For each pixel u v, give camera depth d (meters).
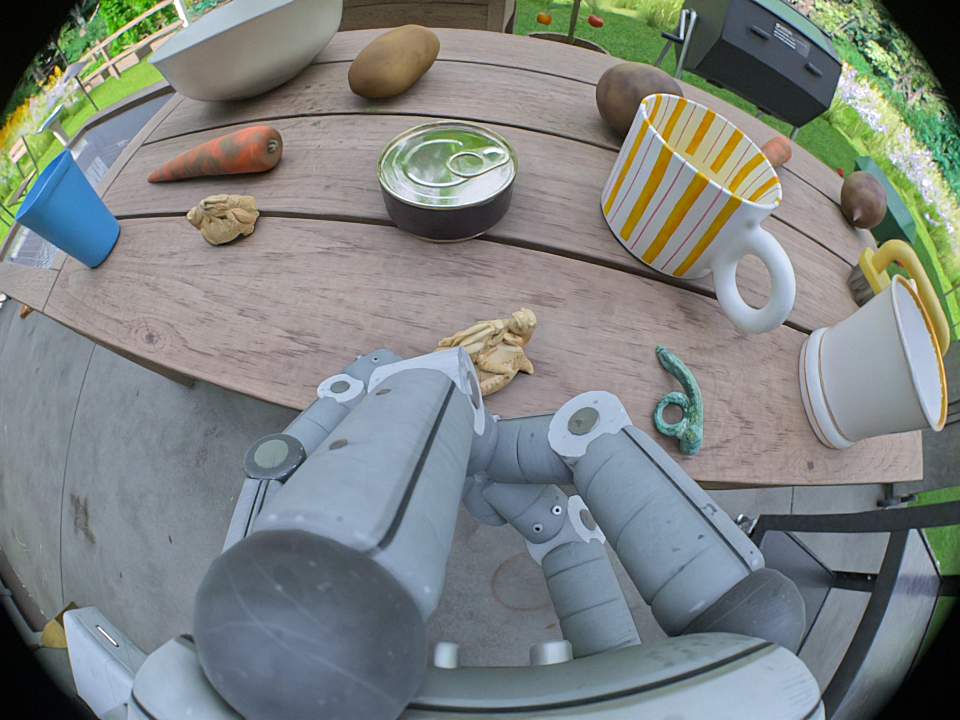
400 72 0.205
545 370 0.165
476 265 0.181
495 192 0.160
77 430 0.822
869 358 0.111
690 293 0.185
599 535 0.088
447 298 0.174
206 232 0.169
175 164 0.183
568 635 0.068
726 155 0.162
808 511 0.890
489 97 0.239
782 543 0.684
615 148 0.227
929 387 0.092
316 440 0.090
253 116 0.232
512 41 0.291
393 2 0.849
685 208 0.139
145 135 0.239
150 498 0.798
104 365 0.932
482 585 0.822
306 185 0.198
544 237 0.190
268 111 0.233
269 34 0.165
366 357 0.121
